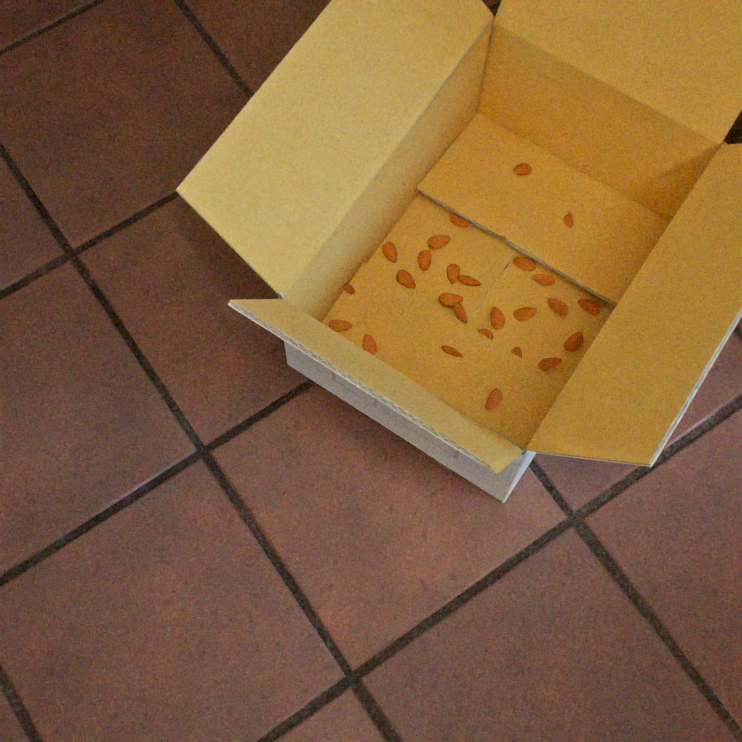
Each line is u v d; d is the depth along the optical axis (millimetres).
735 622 1028
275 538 1051
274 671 1008
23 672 1007
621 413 867
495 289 1139
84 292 1139
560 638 1021
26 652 1013
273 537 1051
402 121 1017
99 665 1009
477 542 1051
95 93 1223
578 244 1138
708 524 1060
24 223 1167
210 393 1101
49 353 1115
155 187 1183
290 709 997
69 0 1266
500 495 1044
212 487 1068
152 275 1146
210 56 1242
